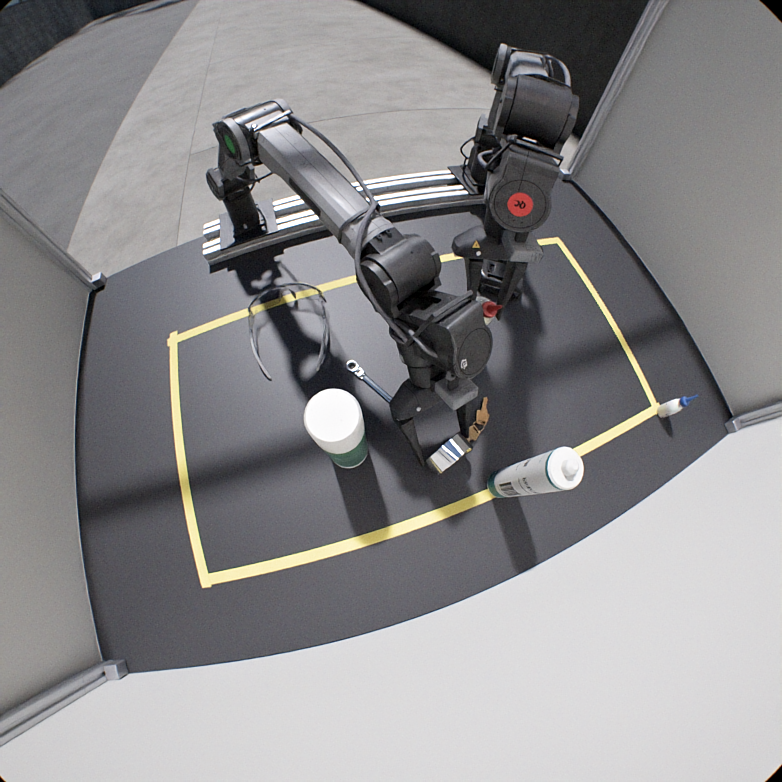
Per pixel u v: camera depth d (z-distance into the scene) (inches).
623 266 27.50
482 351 12.36
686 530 11.63
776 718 2.76
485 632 12.17
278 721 8.70
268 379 22.02
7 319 14.87
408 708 8.24
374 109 100.42
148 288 24.91
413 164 84.95
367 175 82.08
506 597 15.21
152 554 17.39
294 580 17.54
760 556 6.80
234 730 8.27
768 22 8.98
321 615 16.84
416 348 13.73
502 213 10.14
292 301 24.30
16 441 14.20
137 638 15.18
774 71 10.13
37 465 15.46
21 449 14.45
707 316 22.58
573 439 21.03
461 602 17.04
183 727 8.52
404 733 6.98
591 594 11.24
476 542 18.63
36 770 5.45
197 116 103.35
